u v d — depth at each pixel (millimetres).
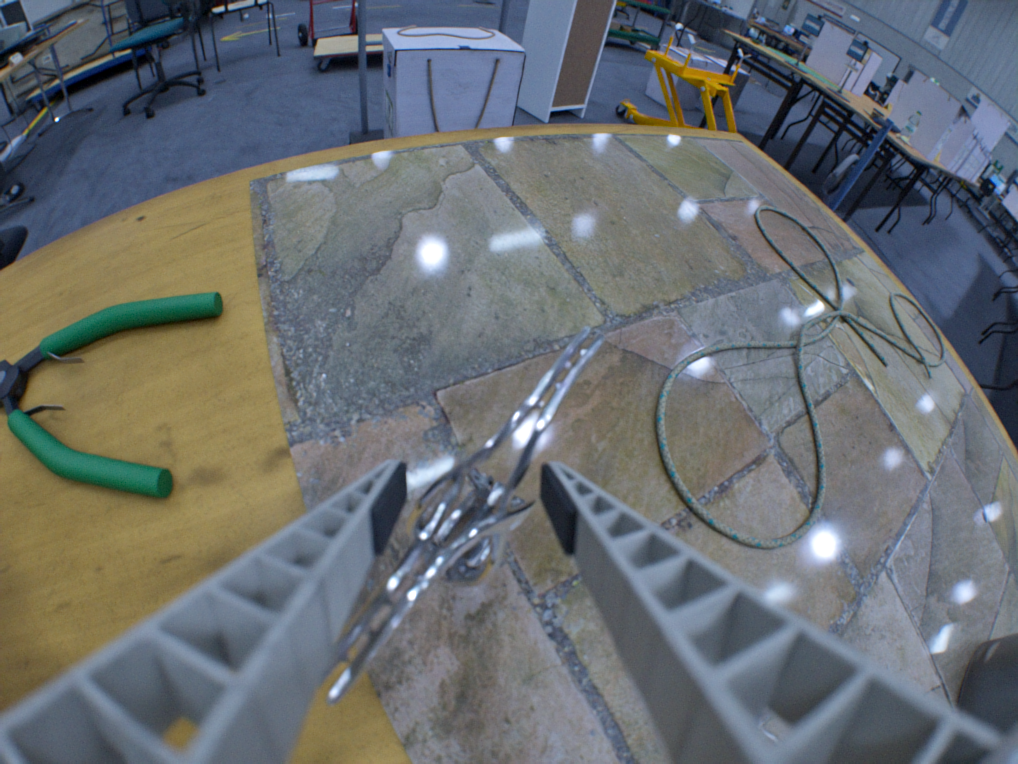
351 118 1775
